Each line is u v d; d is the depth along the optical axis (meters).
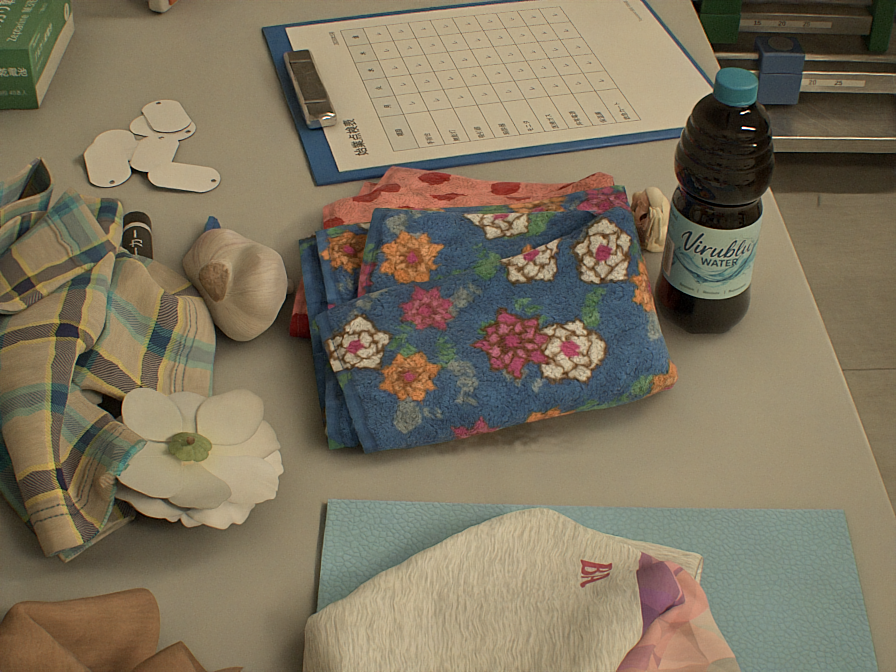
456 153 0.998
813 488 0.765
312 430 0.793
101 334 0.780
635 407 0.812
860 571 0.719
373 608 0.660
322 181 0.971
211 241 0.836
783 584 0.708
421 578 0.678
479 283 0.807
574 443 0.789
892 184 2.499
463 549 0.693
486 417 0.775
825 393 0.823
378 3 1.176
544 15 1.158
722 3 2.508
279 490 0.758
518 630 0.655
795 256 0.924
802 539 0.732
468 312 0.803
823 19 2.550
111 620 0.622
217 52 1.110
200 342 0.821
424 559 0.686
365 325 0.803
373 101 1.049
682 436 0.795
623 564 0.691
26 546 0.721
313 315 0.836
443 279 0.814
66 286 0.780
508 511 0.745
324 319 0.812
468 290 0.807
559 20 1.152
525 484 0.765
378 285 0.824
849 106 2.432
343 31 1.130
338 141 1.007
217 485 0.720
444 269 0.826
